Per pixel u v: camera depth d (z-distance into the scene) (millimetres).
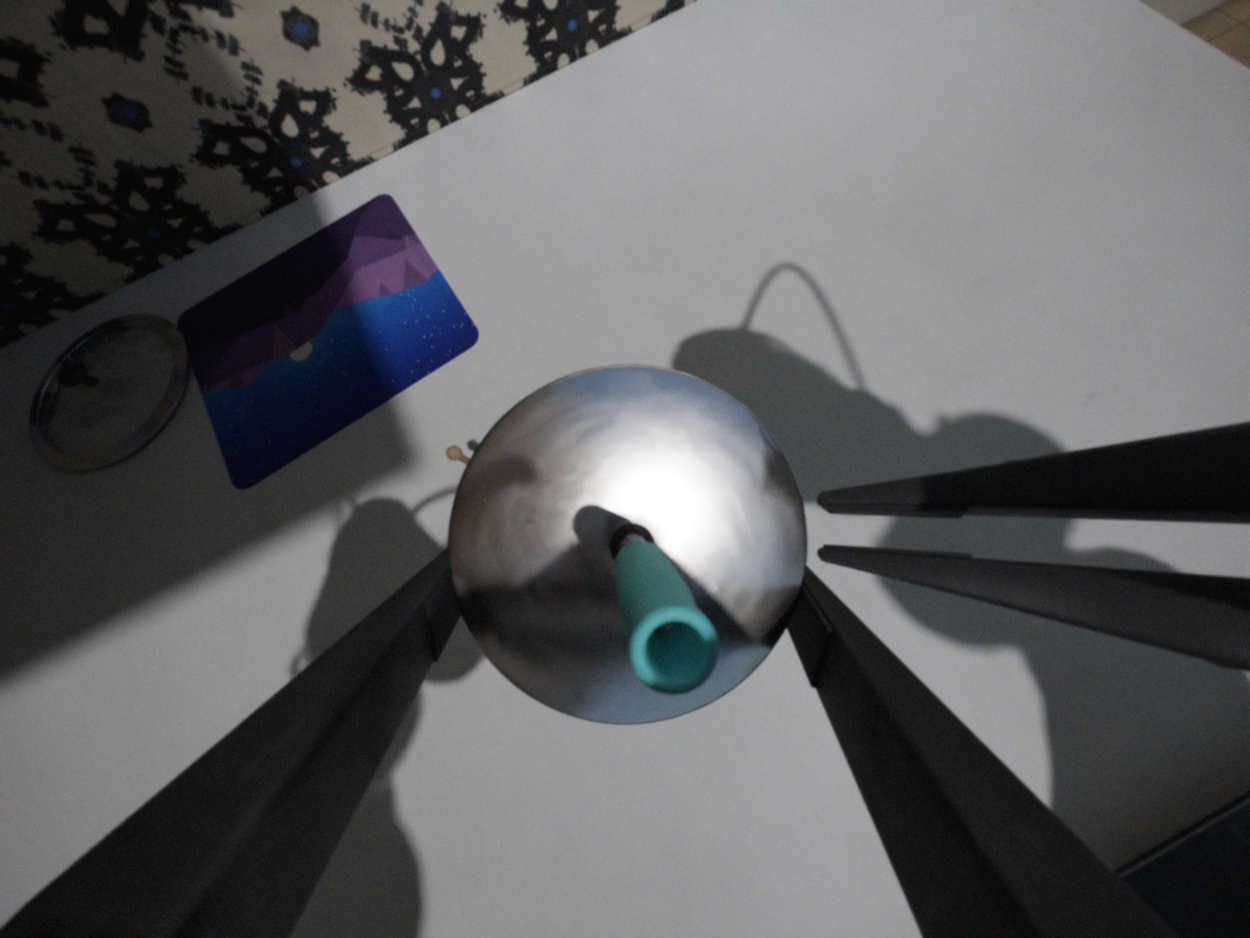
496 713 375
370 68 511
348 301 527
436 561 120
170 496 479
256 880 58
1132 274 419
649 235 502
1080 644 339
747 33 578
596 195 529
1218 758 309
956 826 64
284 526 451
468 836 352
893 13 556
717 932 315
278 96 495
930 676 345
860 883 314
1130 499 89
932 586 106
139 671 425
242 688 408
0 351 576
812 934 309
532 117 581
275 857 61
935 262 448
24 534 488
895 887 311
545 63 589
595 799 348
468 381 475
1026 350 410
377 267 537
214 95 471
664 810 341
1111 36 504
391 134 576
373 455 463
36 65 402
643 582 62
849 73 536
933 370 416
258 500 464
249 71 467
